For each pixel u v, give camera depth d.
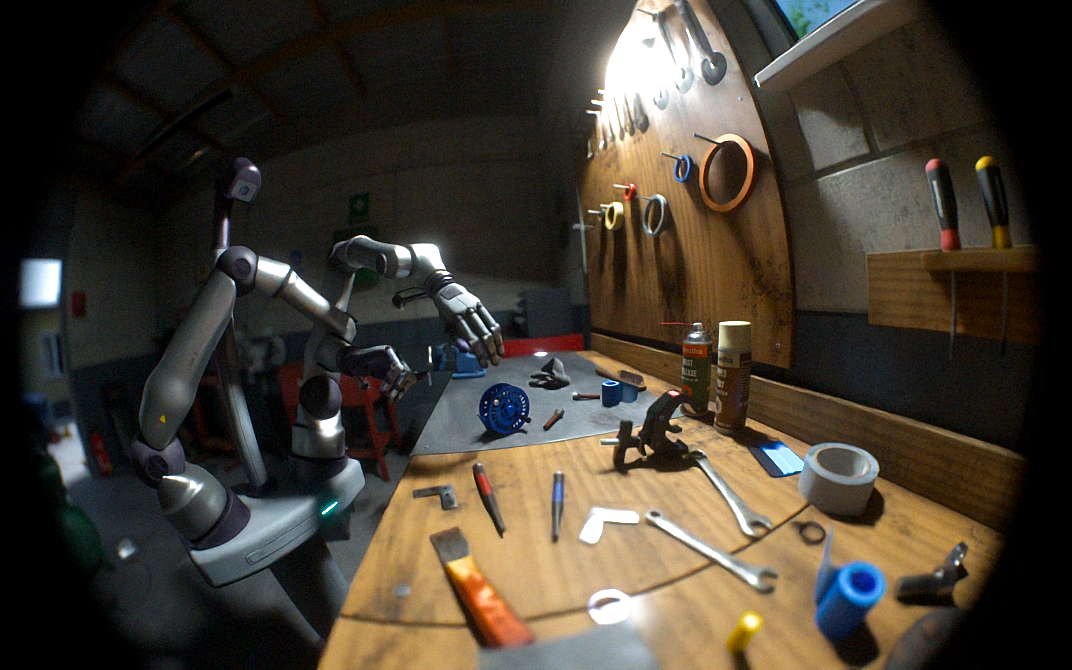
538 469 0.444
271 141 1.884
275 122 1.833
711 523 0.261
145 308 1.557
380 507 1.517
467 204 2.273
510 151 2.274
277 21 0.808
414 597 0.198
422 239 2.245
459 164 2.226
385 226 2.190
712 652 0.113
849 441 0.264
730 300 0.549
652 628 0.153
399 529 0.298
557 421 0.633
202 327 0.292
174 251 1.747
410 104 2.093
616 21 0.715
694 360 0.554
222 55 0.753
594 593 0.203
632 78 0.725
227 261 0.328
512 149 2.277
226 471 1.534
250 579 0.694
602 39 0.858
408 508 0.344
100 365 0.840
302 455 0.512
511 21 1.584
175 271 1.779
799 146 0.312
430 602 0.194
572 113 1.410
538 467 0.451
